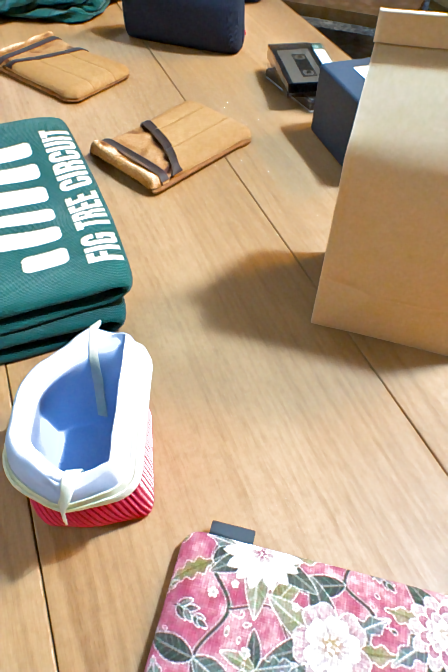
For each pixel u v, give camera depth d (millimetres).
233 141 591
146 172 536
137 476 282
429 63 313
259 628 282
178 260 485
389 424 381
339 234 370
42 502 276
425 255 357
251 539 318
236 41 739
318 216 530
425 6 2135
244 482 351
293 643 278
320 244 503
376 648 277
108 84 683
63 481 260
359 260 378
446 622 287
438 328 399
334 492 348
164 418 380
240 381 402
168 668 270
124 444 281
